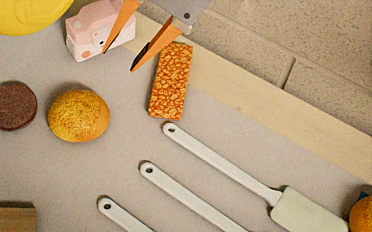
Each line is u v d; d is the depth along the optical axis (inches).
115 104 25.90
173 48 28.17
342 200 23.14
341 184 23.75
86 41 26.82
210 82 27.51
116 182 22.89
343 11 23.02
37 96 25.72
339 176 24.05
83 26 26.51
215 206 22.50
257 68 28.73
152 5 30.62
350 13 22.86
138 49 28.65
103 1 27.32
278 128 25.82
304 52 25.95
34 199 21.83
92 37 26.78
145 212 22.00
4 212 20.71
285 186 23.49
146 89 26.74
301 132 25.76
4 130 23.95
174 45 28.33
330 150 25.12
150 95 26.50
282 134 25.59
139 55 22.28
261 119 26.13
